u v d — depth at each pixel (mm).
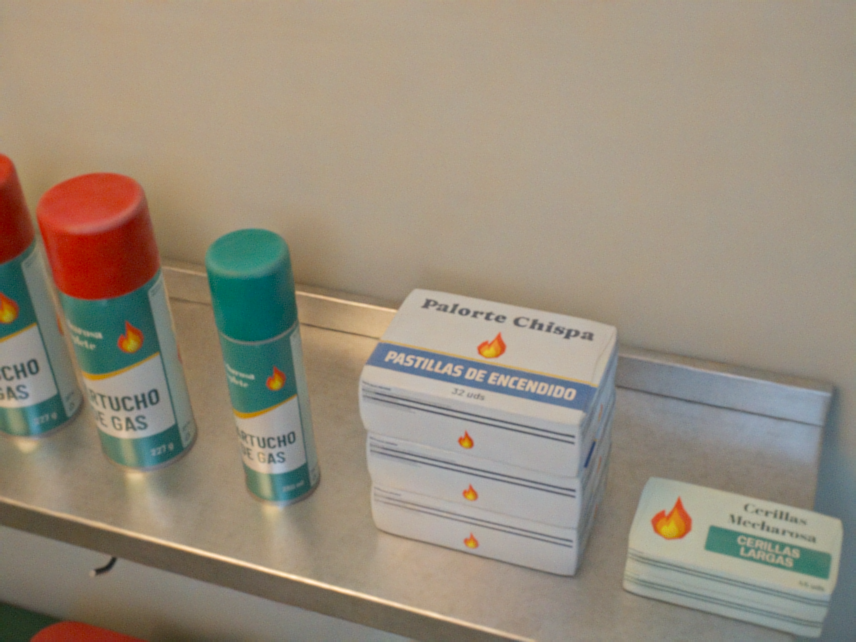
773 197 732
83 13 831
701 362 820
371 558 738
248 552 747
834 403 809
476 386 669
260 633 1235
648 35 697
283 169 853
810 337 784
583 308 834
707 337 812
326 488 786
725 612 689
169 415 788
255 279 665
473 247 836
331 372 876
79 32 842
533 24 718
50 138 914
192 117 853
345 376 872
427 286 872
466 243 836
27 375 802
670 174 747
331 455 809
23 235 755
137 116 871
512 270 836
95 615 1332
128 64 845
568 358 683
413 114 787
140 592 1269
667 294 803
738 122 710
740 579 667
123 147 894
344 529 758
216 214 902
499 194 801
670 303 806
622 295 816
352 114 804
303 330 916
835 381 798
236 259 672
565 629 690
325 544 749
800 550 677
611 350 689
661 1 682
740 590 673
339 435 824
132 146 890
